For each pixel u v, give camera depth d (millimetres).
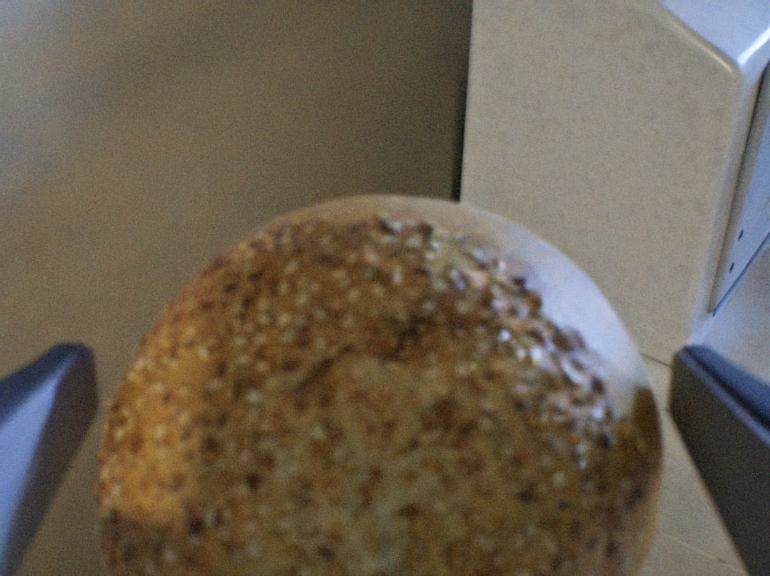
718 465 114
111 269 527
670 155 456
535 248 135
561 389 119
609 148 472
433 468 112
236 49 544
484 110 503
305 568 110
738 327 548
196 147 547
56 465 118
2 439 101
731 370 121
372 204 137
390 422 114
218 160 566
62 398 120
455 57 750
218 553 113
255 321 122
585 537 116
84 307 521
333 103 640
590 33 447
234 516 112
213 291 129
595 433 118
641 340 521
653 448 127
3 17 417
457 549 109
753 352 533
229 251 138
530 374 118
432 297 121
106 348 547
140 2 476
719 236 483
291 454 113
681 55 428
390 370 117
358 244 127
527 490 113
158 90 507
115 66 478
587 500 115
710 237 471
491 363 118
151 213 537
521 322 122
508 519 111
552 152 492
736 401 112
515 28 468
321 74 618
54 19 439
